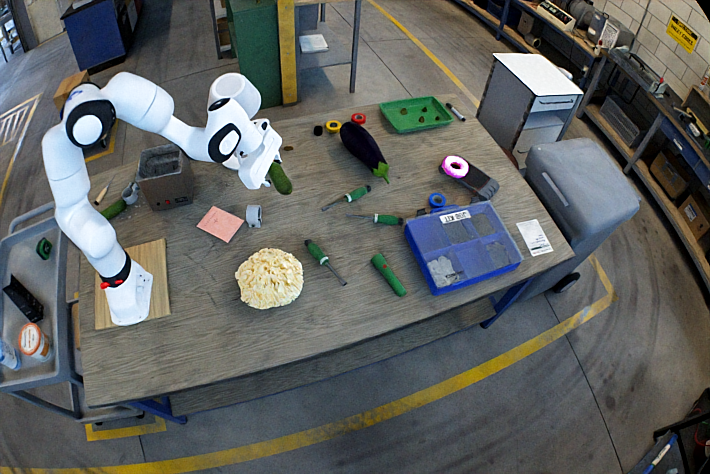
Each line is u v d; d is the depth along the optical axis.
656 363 1.799
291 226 1.303
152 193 1.226
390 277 1.180
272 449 1.580
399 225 1.324
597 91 3.238
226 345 1.062
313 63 2.737
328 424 1.667
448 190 1.426
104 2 2.717
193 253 1.226
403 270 1.228
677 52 2.108
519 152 2.149
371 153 1.396
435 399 1.748
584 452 1.534
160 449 1.512
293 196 1.374
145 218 1.296
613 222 1.332
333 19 3.905
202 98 2.972
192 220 1.299
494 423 1.671
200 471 1.478
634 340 1.903
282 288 1.077
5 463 1.209
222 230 1.272
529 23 3.591
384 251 1.264
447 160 1.413
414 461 1.571
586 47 2.740
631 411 1.637
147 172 1.246
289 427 1.648
